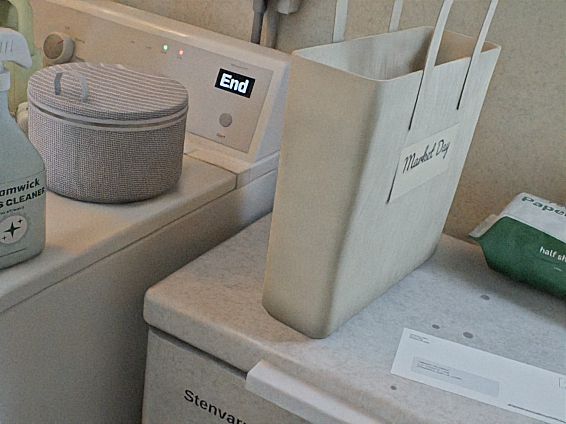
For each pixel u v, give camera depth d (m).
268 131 1.217
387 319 0.966
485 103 1.253
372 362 0.877
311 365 0.855
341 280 0.858
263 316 0.927
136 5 1.542
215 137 1.238
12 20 1.201
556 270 1.042
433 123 0.894
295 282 0.877
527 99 1.216
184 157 1.192
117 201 1.000
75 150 0.955
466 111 0.981
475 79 0.957
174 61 1.270
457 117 0.960
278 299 0.903
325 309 0.871
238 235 1.109
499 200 1.298
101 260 0.930
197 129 1.252
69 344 0.927
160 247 1.038
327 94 0.768
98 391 1.026
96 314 0.956
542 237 1.044
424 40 1.051
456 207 1.343
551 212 1.061
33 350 0.867
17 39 0.739
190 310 0.918
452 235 1.365
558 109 1.198
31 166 0.800
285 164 0.830
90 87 0.981
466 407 0.829
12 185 0.785
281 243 0.870
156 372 0.987
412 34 1.017
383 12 1.286
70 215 0.959
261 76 1.203
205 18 1.470
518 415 0.831
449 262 1.138
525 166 1.255
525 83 1.209
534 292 1.095
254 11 1.331
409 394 0.834
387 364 0.878
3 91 0.750
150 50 1.289
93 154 0.956
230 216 1.195
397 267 1.010
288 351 0.871
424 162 0.921
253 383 0.852
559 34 1.159
